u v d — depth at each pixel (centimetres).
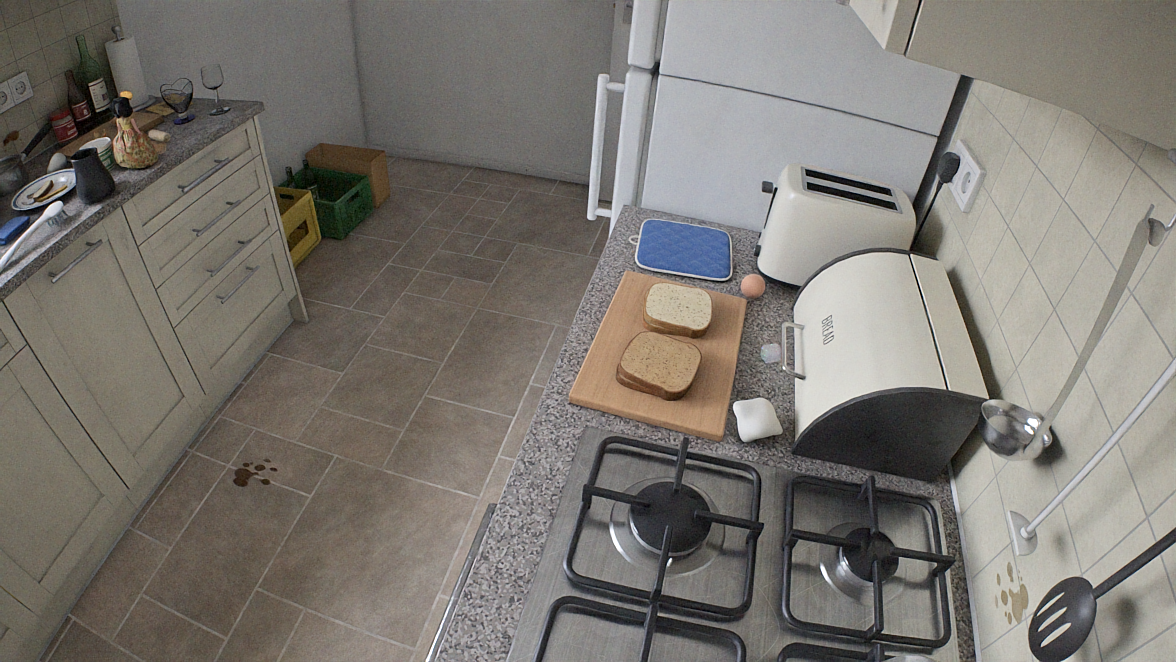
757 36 100.6
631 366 86.1
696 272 110.1
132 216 129.1
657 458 78.8
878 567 64.0
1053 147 66.1
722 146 116.3
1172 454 39.0
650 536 67.3
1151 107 39.6
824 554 69.3
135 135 124.1
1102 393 50.6
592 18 263.7
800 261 105.8
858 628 62.4
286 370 204.4
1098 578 44.4
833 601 64.9
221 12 195.5
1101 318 45.6
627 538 69.2
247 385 197.0
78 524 124.5
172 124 150.3
